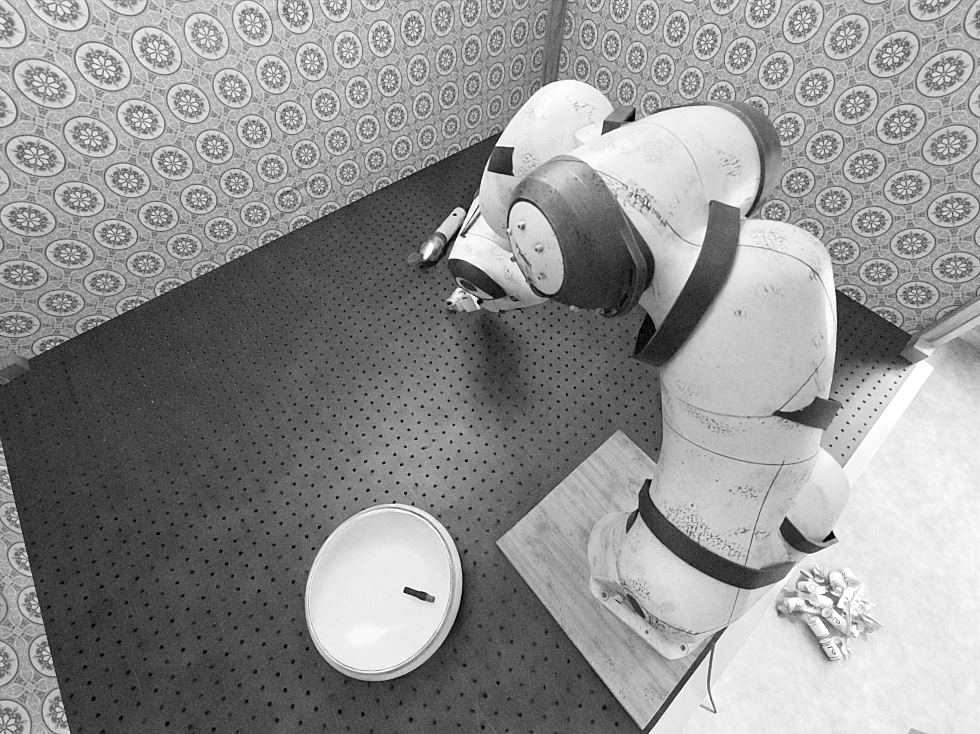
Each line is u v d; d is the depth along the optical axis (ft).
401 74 3.298
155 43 2.261
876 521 5.186
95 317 3.012
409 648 1.975
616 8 3.418
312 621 1.872
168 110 2.494
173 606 2.135
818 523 1.173
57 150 2.289
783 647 4.492
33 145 2.213
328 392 2.790
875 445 2.640
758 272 0.733
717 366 0.827
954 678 4.350
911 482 5.446
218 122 2.706
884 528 5.142
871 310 3.205
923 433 5.810
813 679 4.345
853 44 2.461
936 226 2.631
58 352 2.934
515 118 1.141
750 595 1.082
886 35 2.335
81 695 1.938
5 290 2.554
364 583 2.163
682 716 1.933
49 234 2.515
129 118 2.401
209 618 2.110
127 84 2.298
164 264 3.085
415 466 2.534
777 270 0.725
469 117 4.032
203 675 1.987
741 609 1.094
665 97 3.523
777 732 4.119
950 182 2.468
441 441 2.618
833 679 4.345
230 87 2.621
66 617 2.102
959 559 4.960
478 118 4.114
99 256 2.770
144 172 2.624
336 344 2.992
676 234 0.829
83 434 2.617
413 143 3.813
